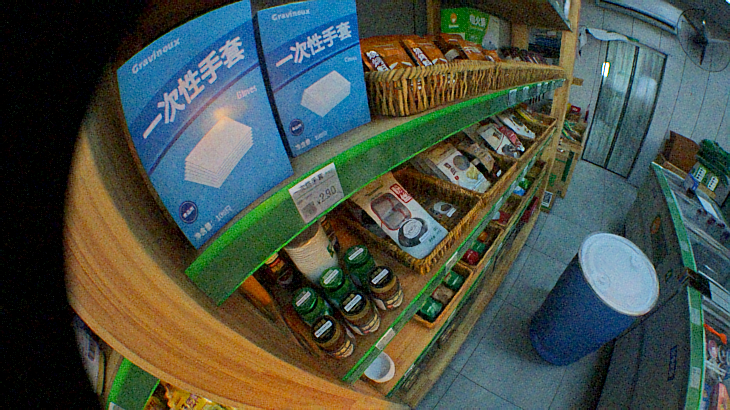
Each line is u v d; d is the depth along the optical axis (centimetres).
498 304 152.2
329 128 25.0
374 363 71.7
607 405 79.4
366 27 48.7
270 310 50.0
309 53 17.2
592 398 99.2
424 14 61.0
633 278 75.2
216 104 9.8
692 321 48.8
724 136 114.4
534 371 117.8
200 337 10.8
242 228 15.2
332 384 31.5
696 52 81.9
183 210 10.4
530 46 138.0
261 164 16.2
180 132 7.9
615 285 73.9
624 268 79.2
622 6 110.0
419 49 36.8
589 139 391.8
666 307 74.2
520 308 149.1
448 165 77.8
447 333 115.2
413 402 98.7
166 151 7.3
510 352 127.9
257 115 13.6
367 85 33.8
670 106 161.5
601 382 105.1
